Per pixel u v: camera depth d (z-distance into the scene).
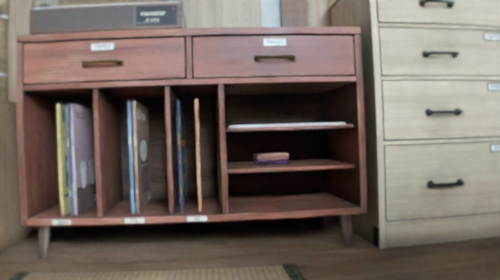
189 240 1.525
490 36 1.348
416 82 1.327
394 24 1.323
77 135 1.355
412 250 1.274
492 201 1.347
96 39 1.281
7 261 1.246
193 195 1.677
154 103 1.667
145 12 1.308
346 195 1.464
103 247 1.436
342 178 1.503
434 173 1.330
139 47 1.280
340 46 1.327
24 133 1.262
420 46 1.329
